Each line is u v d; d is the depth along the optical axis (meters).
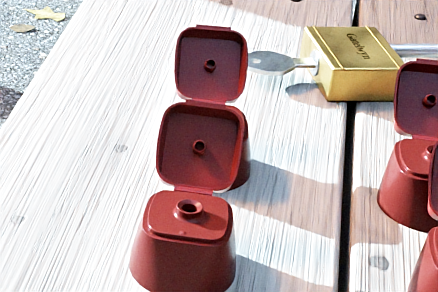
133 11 0.580
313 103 0.507
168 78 0.514
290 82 0.524
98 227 0.401
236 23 0.580
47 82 0.498
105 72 0.513
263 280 0.383
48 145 0.449
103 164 0.440
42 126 0.462
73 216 0.406
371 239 0.413
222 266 0.367
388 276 0.393
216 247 0.362
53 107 0.478
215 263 0.365
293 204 0.428
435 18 0.613
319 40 0.527
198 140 0.394
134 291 0.370
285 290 0.379
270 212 0.422
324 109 0.503
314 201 0.432
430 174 0.391
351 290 0.385
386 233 0.417
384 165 0.463
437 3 0.633
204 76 0.458
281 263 0.393
